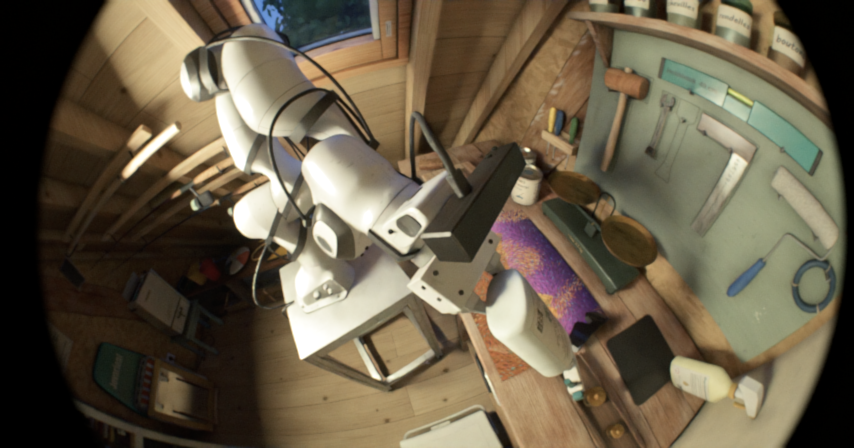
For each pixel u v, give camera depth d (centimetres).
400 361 124.8
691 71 21.5
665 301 48.1
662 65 27.3
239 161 34.5
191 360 107.5
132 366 43.7
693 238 35.2
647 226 49.5
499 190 16.5
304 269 58.0
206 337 131.5
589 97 54.5
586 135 62.2
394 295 64.3
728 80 15.1
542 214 79.3
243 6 23.1
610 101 48.0
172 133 27.4
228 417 86.6
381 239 24.0
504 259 67.2
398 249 24.2
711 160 26.1
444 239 13.5
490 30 61.9
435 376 116.9
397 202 23.3
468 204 14.4
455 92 101.0
